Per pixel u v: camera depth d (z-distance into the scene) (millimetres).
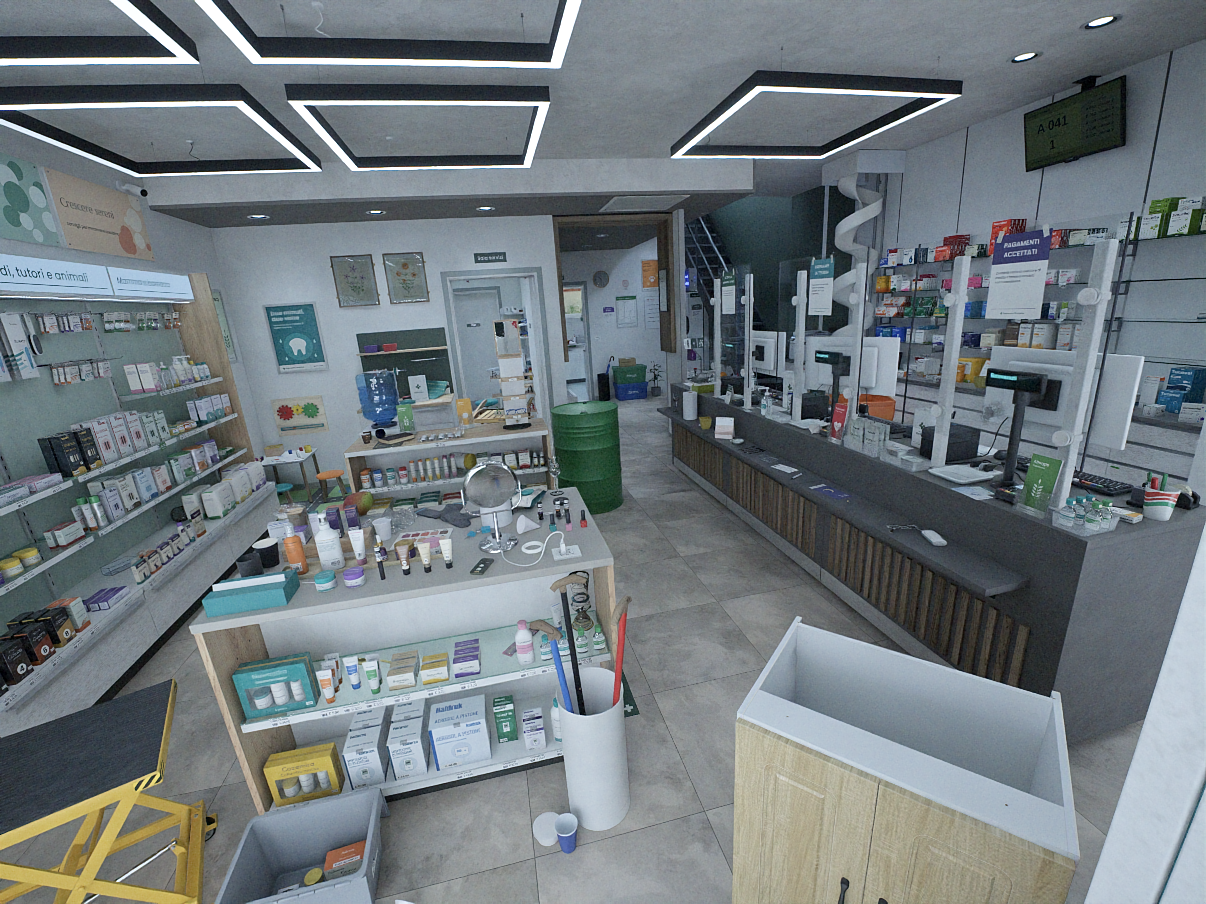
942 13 2400
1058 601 1671
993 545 1884
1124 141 3073
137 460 3403
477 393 9411
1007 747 1210
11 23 1953
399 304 5323
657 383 9747
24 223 2739
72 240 3071
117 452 2907
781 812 1133
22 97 2213
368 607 1924
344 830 1667
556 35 2056
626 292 9417
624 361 9429
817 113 3701
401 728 1854
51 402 2790
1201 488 2308
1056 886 821
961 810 906
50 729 1461
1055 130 3430
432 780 1831
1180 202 2813
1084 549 1573
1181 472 2740
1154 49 2856
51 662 2133
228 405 4198
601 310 9402
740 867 1259
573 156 4408
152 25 1745
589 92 3101
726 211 8649
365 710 1951
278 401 5287
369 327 5316
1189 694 175
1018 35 2645
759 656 2532
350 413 5497
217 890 1600
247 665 1644
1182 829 181
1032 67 3057
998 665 1904
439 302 5405
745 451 3446
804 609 2885
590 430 4202
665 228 5822
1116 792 1717
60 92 2240
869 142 4505
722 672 2441
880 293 5370
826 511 2876
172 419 3860
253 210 4213
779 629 2727
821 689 1474
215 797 1933
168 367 3885
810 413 3337
